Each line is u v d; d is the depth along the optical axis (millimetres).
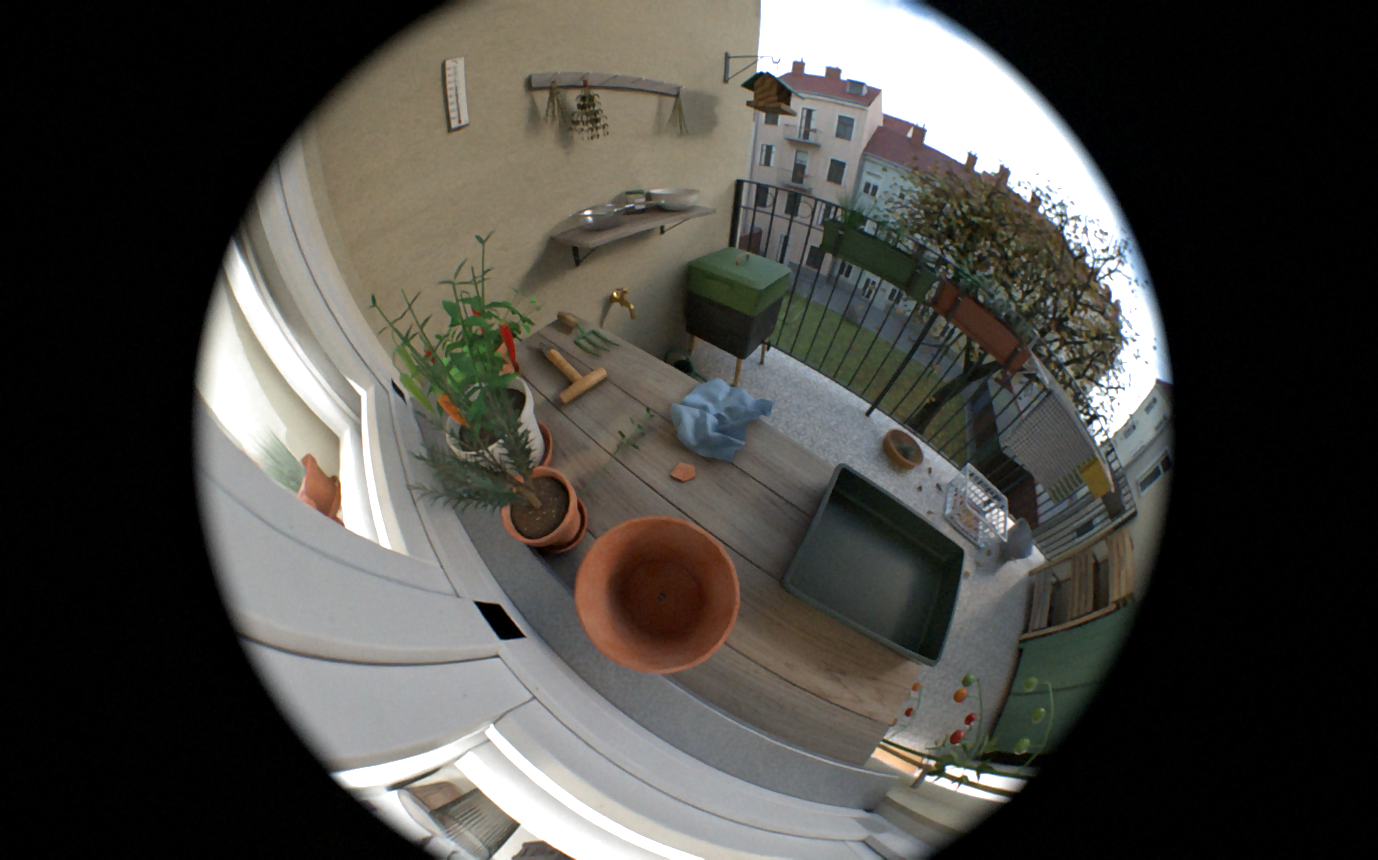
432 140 205
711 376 1723
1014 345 571
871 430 1525
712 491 445
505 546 311
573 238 633
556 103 346
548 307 832
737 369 1506
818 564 372
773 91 492
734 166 1021
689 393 563
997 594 810
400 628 82
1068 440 386
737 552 391
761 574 370
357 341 250
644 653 233
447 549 227
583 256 814
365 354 276
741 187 1131
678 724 199
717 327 1367
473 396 388
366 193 163
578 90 345
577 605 227
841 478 428
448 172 304
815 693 256
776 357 1860
